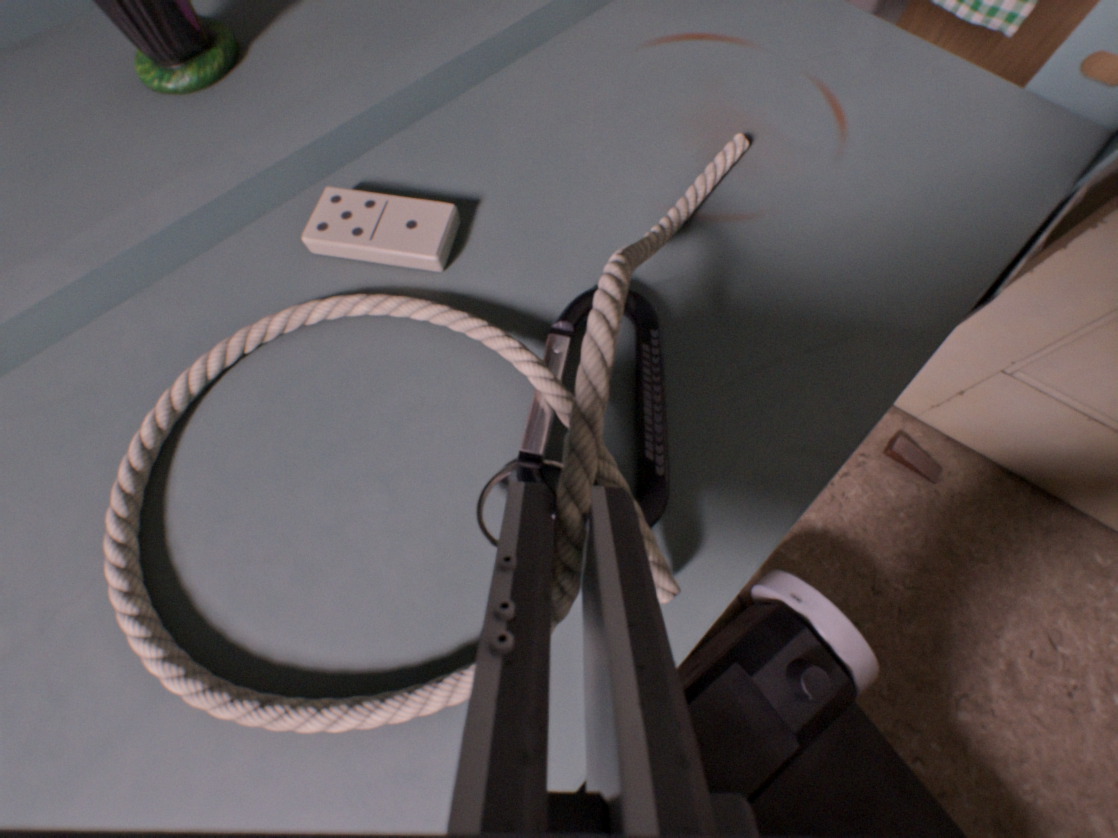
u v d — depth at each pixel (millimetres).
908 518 916
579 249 163
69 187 175
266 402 141
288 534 127
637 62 200
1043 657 825
